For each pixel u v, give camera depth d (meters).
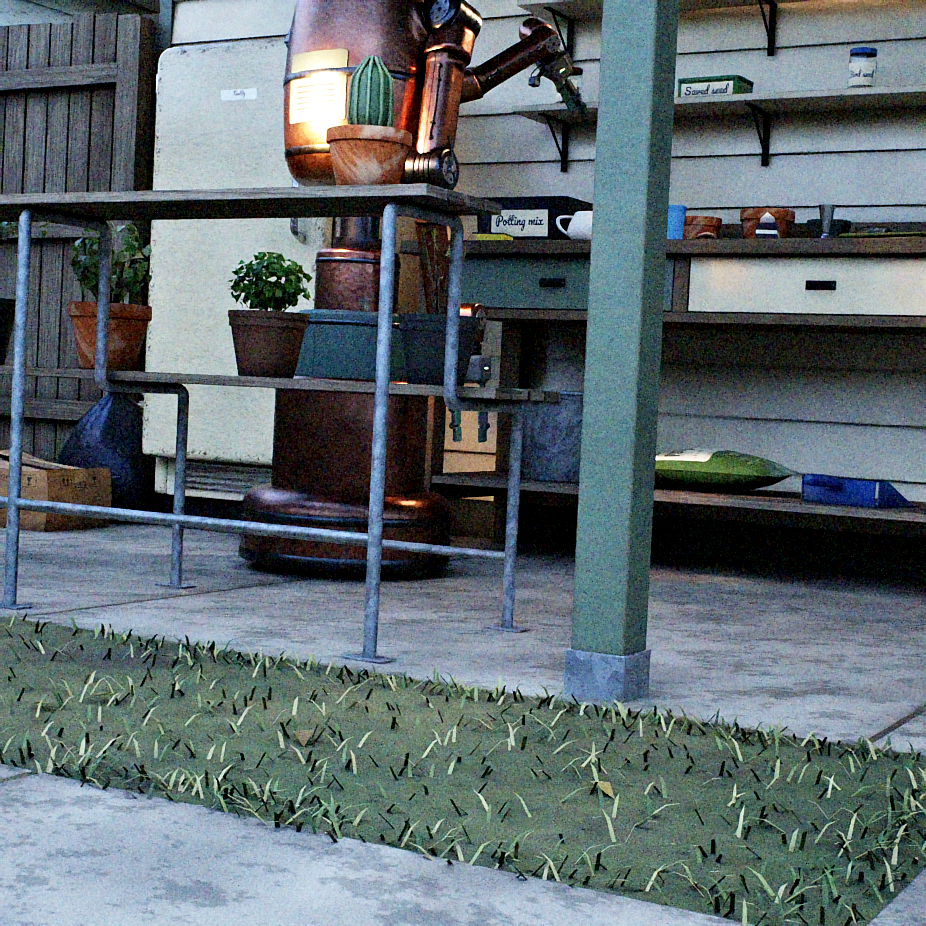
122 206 2.993
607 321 2.411
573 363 4.905
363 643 2.663
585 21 4.882
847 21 4.479
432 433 4.443
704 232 4.448
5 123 6.088
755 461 4.234
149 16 5.741
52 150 5.970
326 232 4.552
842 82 4.485
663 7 2.393
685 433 4.722
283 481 3.863
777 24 4.579
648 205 2.386
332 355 3.833
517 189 4.991
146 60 5.642
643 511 2.434
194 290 4.764
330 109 3.779
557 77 4.447
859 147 4.459
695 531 4.708
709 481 4.221
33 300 6.018
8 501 3.057
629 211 2.393
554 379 4.931
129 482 4.912
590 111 4.682
